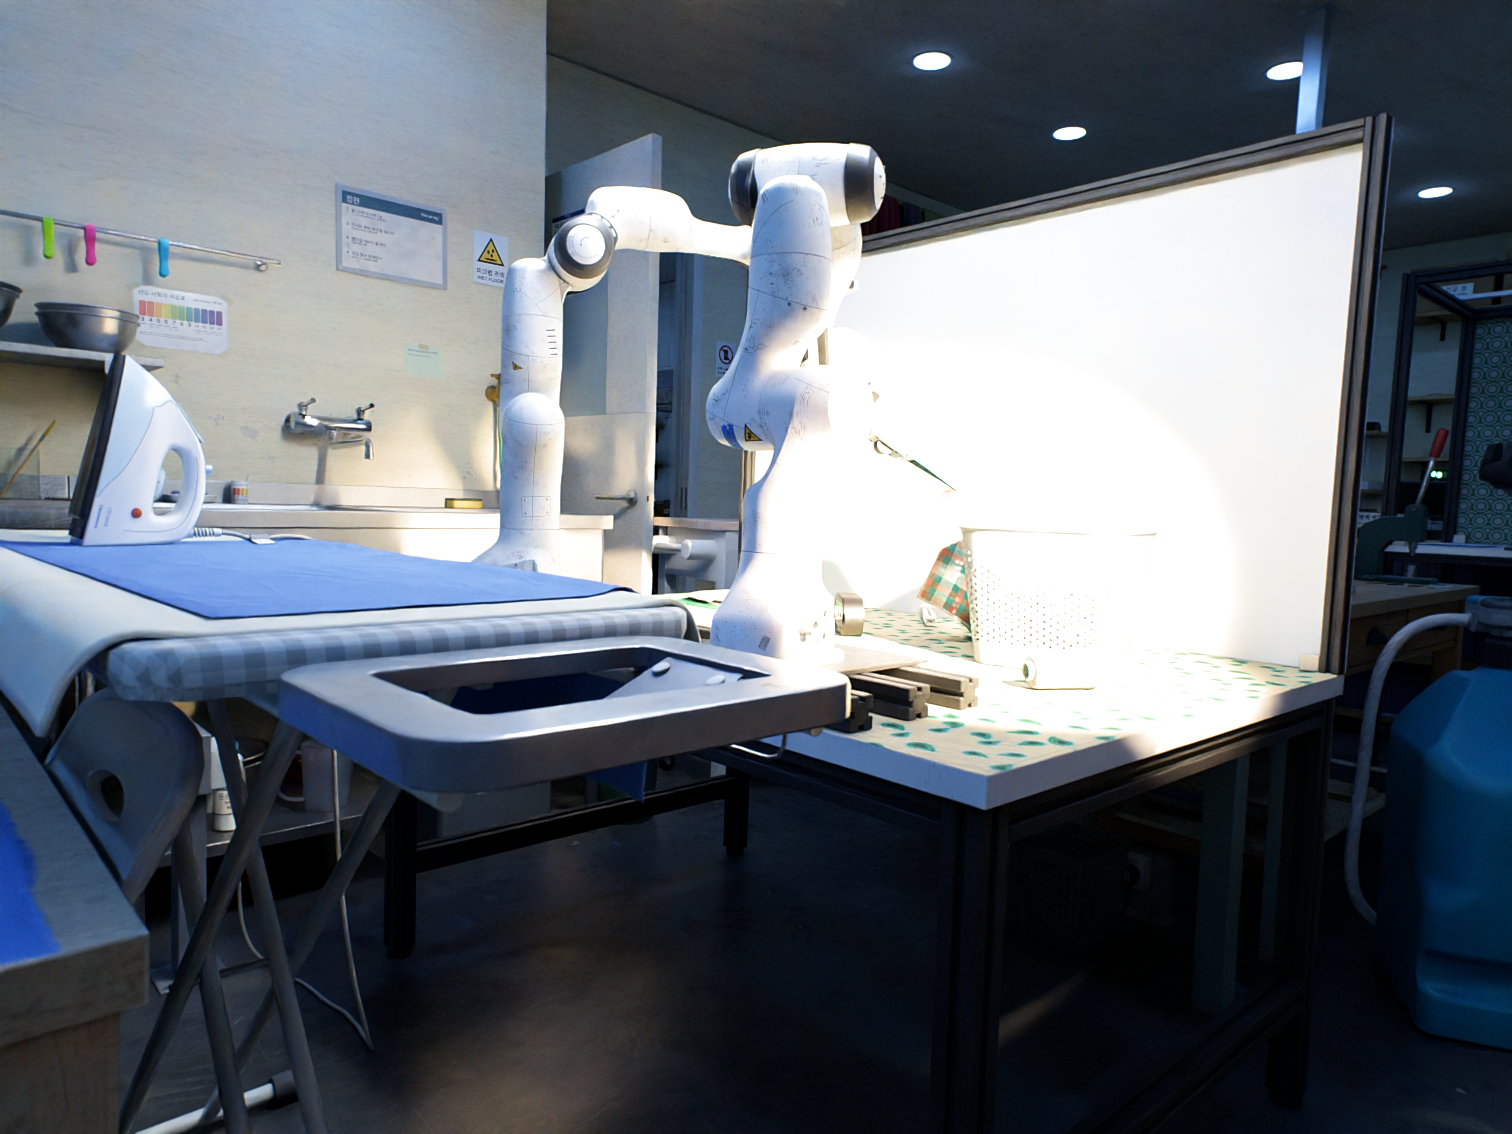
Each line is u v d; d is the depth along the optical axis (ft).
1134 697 4.449
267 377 8.854
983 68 12.414
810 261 4.122
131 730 3.121
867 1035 5.999
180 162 8.288
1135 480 6.162
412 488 9.771
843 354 5.457
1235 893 6.343
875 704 3.910
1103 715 4.038
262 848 8.736
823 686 1.956
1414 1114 5.455
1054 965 6.999
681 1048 5.792
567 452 11.106
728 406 4.322
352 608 2.470
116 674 1.909
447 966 6.690
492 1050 5.716
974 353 7.021
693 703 1.746
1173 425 5.977
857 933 7.391
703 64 12.549
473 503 9.963
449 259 9.902
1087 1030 6.155
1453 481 13.368
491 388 10.279
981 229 6.952
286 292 8.907
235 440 8.719
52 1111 1.778
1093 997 6.568
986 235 6.923
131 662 1.908
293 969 3.951
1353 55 11.858
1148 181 5.958
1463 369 13.260
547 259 5.879
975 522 7.051
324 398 9.195
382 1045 5.739
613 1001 6.296
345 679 1.862
